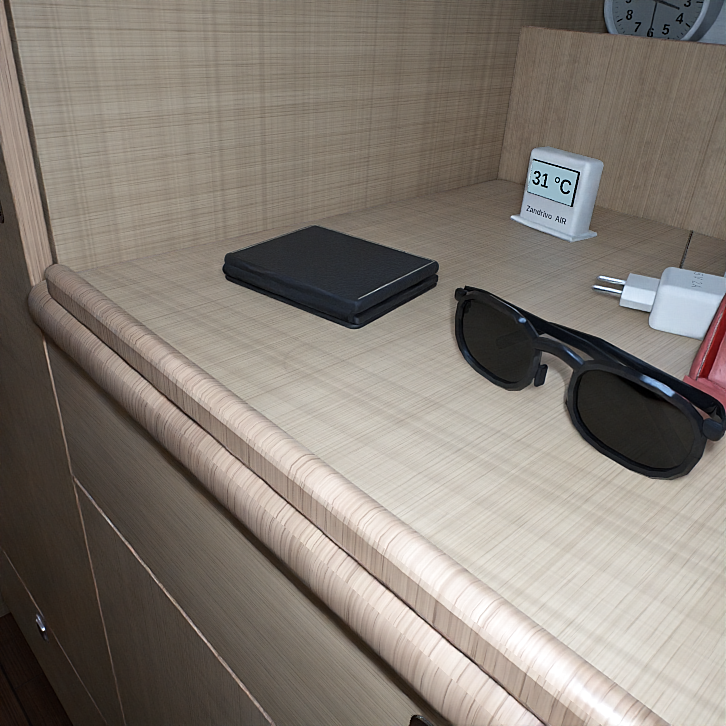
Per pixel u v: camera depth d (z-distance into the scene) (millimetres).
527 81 652
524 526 241
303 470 230
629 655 196
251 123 479
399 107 573
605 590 217
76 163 406
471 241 516
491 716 183
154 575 418
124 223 443
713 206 561
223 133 467
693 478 271
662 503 256
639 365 283
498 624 178
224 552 314
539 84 644
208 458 274
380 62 538
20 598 968
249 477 260
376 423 293
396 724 241
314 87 504
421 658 199
